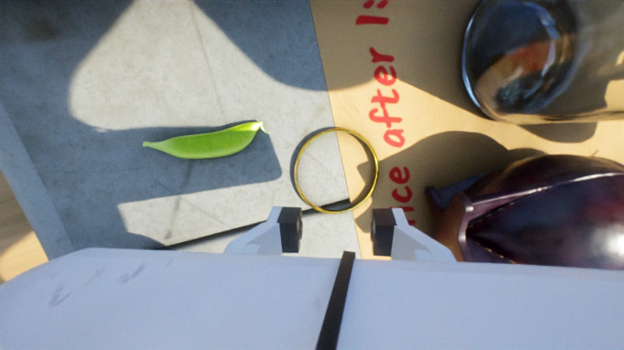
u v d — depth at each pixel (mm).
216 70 169
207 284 77
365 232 207
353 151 193
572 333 61
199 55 166
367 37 179
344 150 192
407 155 200
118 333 65
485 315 65
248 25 167
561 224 143
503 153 213
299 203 194
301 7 170
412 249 107
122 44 158
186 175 178
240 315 68
